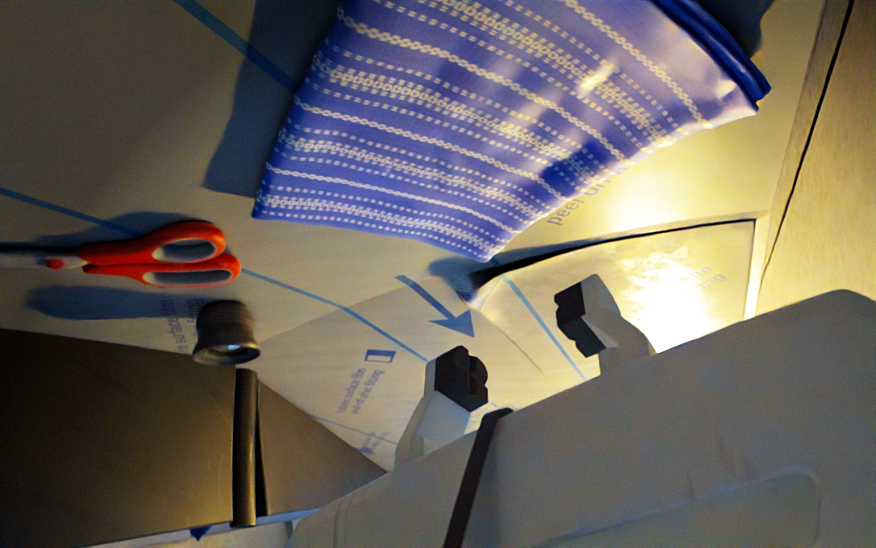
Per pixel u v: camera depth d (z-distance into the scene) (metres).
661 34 0.135
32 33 0.069
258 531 1.197
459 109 0.173
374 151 0.188
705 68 0.153
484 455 0.116
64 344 0.265
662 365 0.104
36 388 0.246
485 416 0.125
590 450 0.107
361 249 0.300
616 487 0.102
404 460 0.148
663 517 0.098
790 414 0.088
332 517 0.147
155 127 0.133
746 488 0.092
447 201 0.250
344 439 0.800
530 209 0.268
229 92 0.132
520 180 0.242
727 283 0.428
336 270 0.321
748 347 0.095
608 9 0.124
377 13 0.111
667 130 0.198
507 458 0.117
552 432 0.113
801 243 0.265
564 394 0.115
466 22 0.125
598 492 0.103
